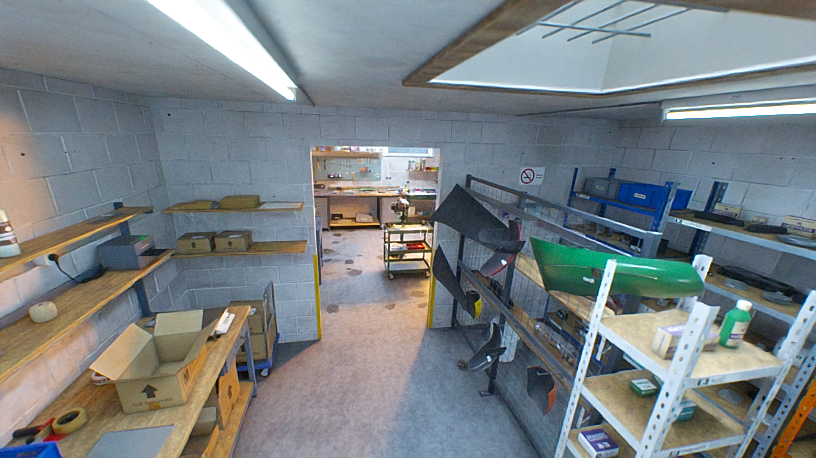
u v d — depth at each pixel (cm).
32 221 147.6
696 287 116.6
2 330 126.2
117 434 138.5
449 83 126.5
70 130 170.0
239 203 254.7
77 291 157.0
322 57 94.8
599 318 128.9
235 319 224.1
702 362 107.7
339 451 221.7
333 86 153.8
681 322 131.3
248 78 138.7
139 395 146.3
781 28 84.0
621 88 130.3
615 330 124.1
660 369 105.2
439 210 264.7
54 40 87.2
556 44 129.7
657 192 254.7
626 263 130.8
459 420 248.8
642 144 306.9
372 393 271.8
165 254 205.7
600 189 309.0
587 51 133.2
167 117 247.2
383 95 183.0
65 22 71.2
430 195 737.4
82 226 160.0
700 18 102.0
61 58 111.2
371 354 319.5
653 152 296.4
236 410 231.1
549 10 49.5
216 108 251.7
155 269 243.7
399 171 762.8
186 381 157.0
